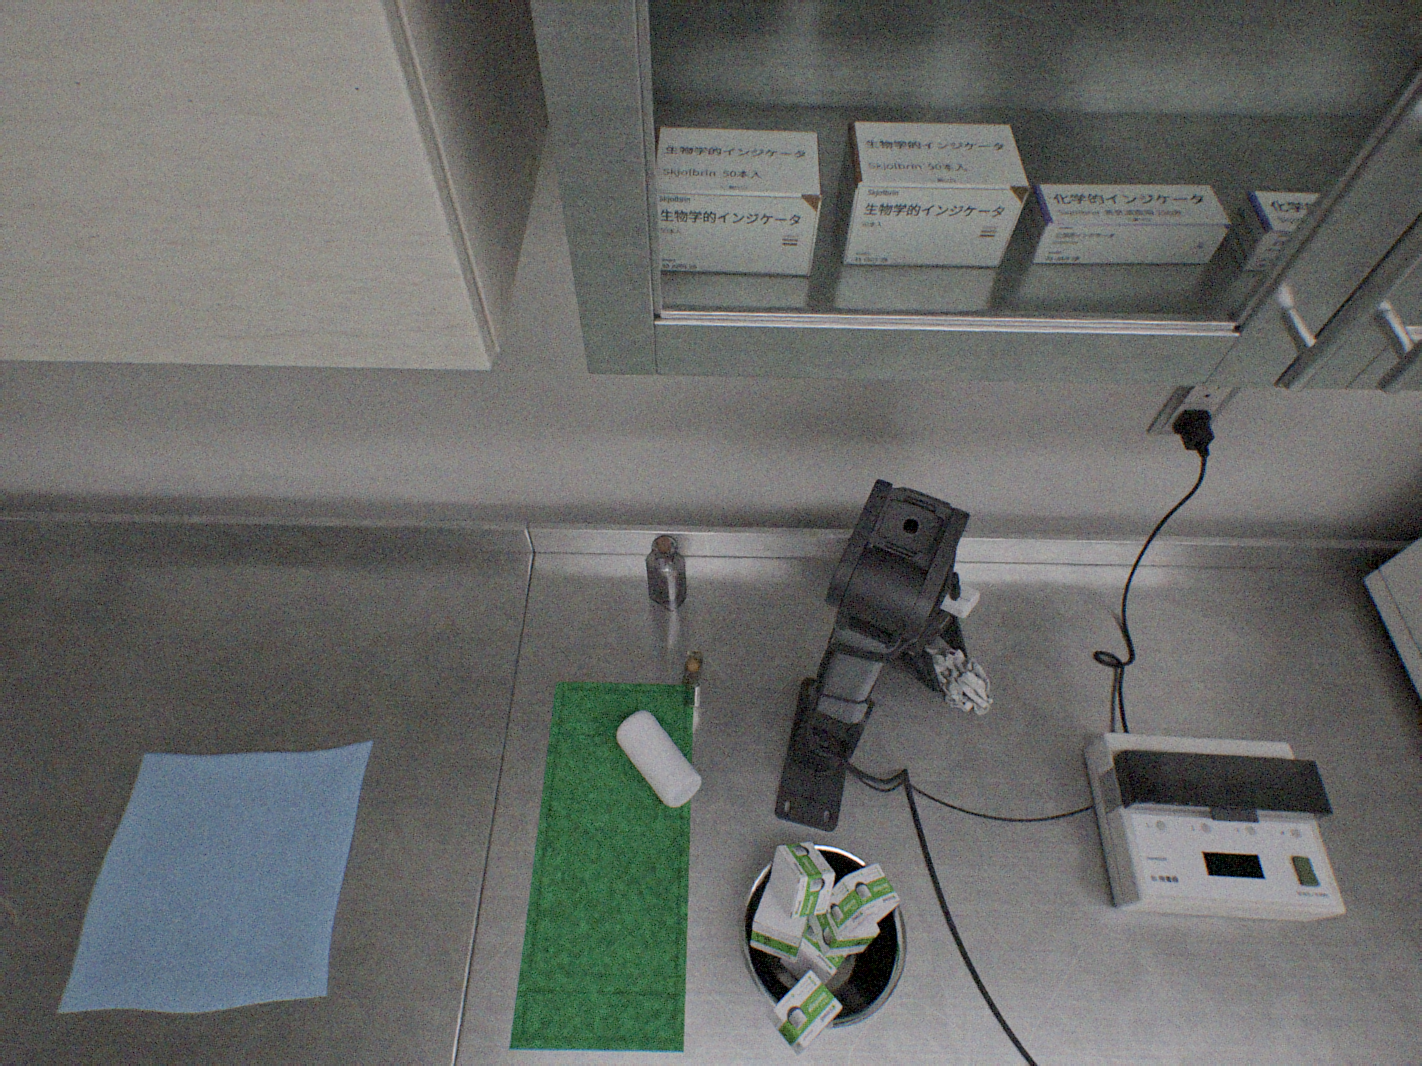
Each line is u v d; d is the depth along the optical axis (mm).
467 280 474
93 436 1072
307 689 1062
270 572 1155
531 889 930
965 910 926
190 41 358
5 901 922
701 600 1137
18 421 1049
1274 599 1146
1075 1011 873
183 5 346
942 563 686
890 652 739
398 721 1040
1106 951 905
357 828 968
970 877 945
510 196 562
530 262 822
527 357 935
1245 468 1081
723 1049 852
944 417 1007
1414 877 949
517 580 1152
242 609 1124
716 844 962
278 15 349
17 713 1041
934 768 1013
